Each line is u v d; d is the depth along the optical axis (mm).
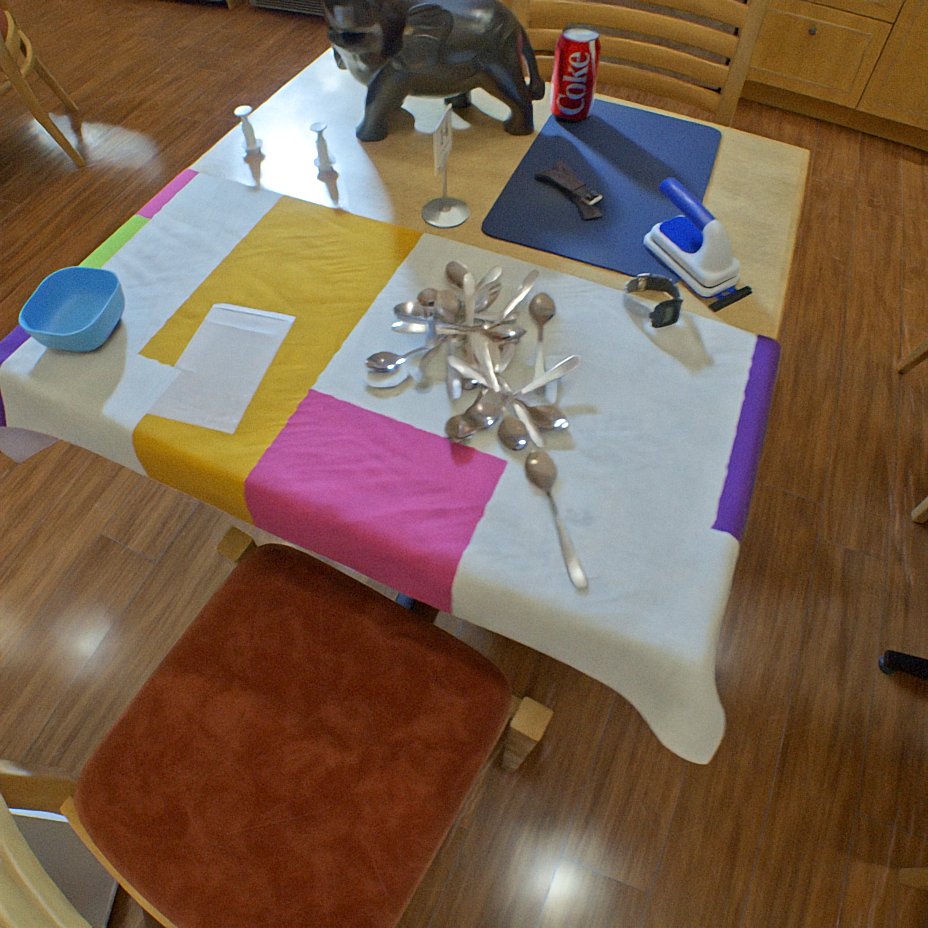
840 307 1731
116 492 1407
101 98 2361
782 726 1141
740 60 1164
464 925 974
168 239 781
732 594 1284
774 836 1039
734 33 2140
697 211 698
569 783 1095
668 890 999
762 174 862
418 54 784
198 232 787
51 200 2001
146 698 721
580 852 1034
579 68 841
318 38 2592
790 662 1206
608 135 900
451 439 607
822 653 1214
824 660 1206
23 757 1098
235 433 621
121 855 633
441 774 682
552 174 822
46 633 1228
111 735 701
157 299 723
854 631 1237
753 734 1135
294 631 758
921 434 1499
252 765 677
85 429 652
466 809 1072
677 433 623
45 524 1361
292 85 988
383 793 663
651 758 1116
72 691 1168
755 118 2266
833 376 1595
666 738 513
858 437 1493
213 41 2603
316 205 812
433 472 598
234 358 673
